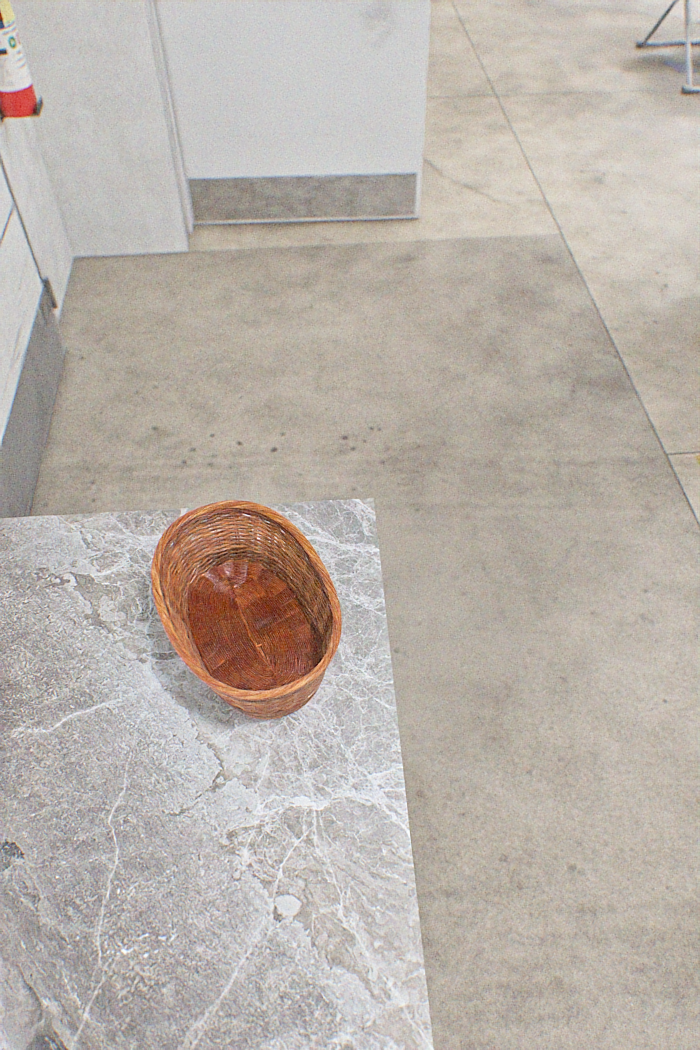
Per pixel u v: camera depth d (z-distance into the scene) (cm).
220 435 285.3
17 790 115.5
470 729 214.6
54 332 299.4
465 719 216.4
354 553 143.6
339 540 145.4
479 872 191.3
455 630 234.4
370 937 103.7
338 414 292.9
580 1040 169.7
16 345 258.8
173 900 106.3
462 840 196.0
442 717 216.7
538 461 278.6
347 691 126.1
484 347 318.6
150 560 142.1
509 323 328.8
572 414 294.1
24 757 118.7
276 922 104.7
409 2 311.6
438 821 198.9
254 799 115.0
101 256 357.1
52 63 298.5
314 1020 97.7
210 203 366.6
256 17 311.8
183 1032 96.8
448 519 261.4
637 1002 174.3
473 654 229.3
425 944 181.2
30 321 273.9
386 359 313.2
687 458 280.3
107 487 268.8
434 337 322.4
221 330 323.9
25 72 267.4
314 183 363.0
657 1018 172.5
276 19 312.8
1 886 107.2
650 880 190.5
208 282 345.2
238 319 328.7
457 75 486.0
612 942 181.9
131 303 334.9
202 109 335.9
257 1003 98.8
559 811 200.8
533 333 324.7
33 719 122.5
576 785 205.1
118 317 328.7
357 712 123.8
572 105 460.9
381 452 280.7
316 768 118.0
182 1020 97.6
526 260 358.5
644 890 189.0
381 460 278.2
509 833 197.2
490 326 327.4
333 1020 97.7
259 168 356.2
